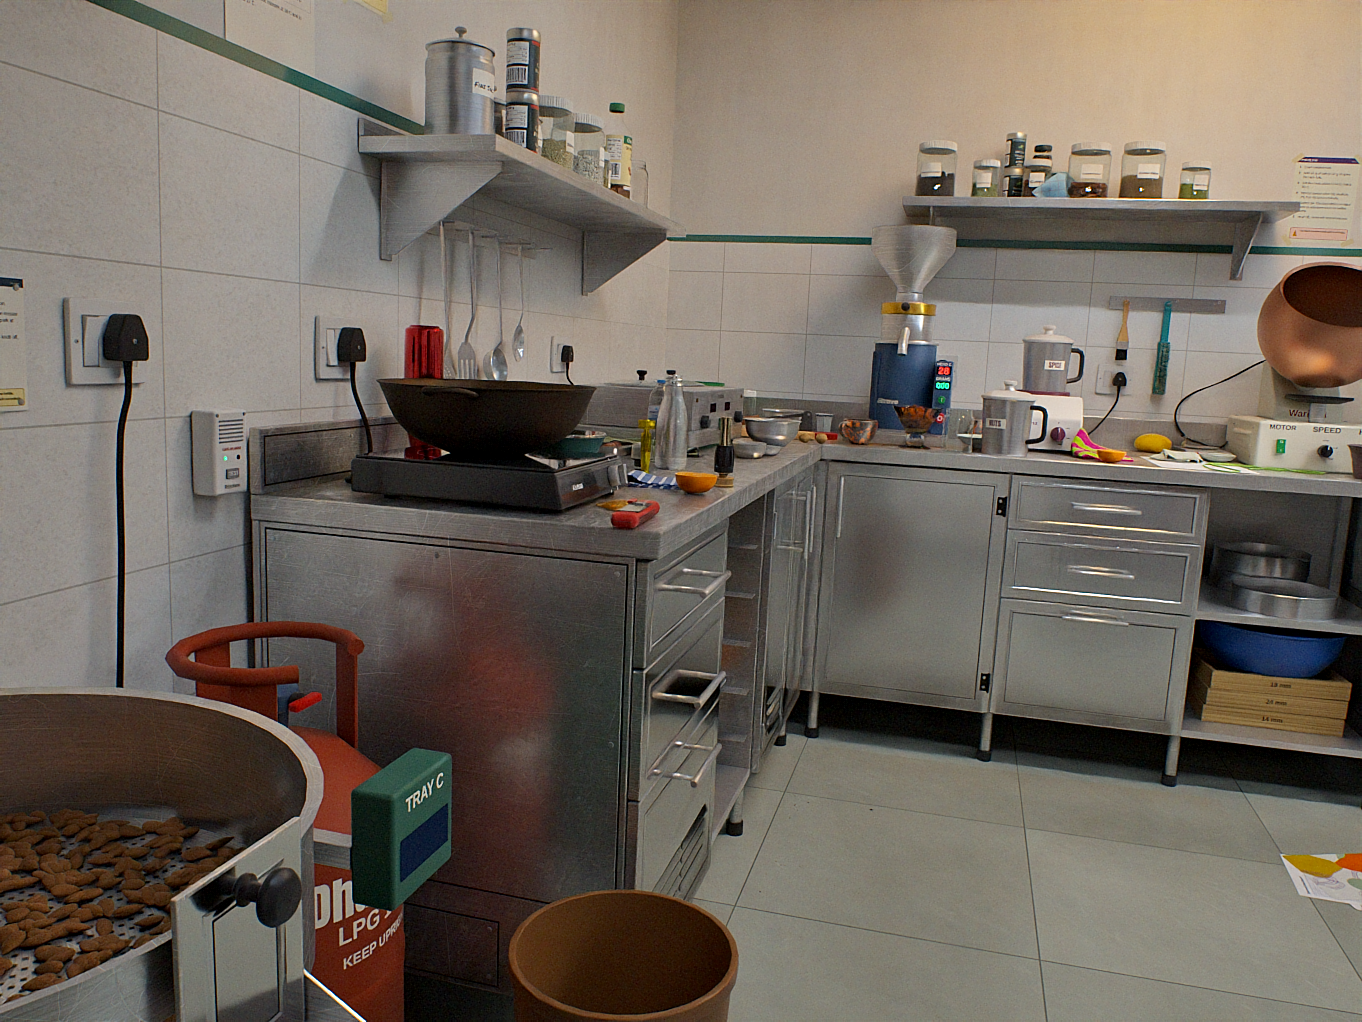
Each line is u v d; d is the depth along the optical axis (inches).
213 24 55.66
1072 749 121.29
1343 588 123.30
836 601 117.20
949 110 130.06
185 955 22.30
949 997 72.34
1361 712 114.53
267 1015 25.34
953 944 79.10
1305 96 119.43
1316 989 74.70
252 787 35.87
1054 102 126.71
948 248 121.69
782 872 89.23
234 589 61.11
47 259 46.63
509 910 60.07
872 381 128.09
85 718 37.54
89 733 37.63
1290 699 110.31
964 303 132.53
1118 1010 71.51
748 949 77.30
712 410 101.58
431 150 67.83
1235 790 110.99
